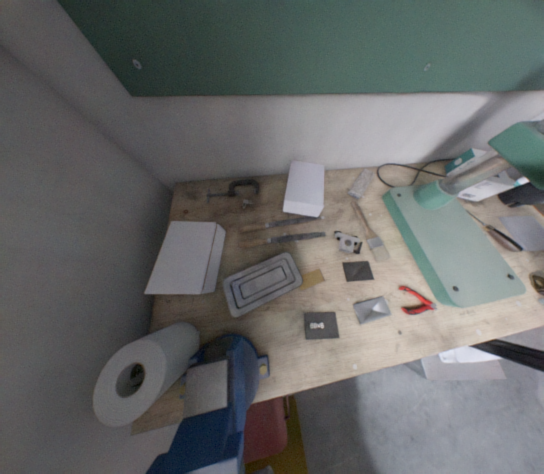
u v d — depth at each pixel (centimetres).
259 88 25.9
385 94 32.6
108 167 30.8
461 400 94.2
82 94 24.9
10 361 16.9
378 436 85.4
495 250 38.5
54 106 23.6
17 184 19.1
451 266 35.9
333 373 29.2
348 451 82.3
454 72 28.4
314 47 22.3
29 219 19.6
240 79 24.3
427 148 51.4
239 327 31.5
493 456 84.7
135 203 36.0
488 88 32.4
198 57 21.3
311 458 80.5
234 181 46.1
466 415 91.3
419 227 40.2
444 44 24.3
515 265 41.3
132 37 18.8
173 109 28.9
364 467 80.2
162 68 21.8
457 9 21.0
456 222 41.6
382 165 54.7
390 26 21.5
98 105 26.5
